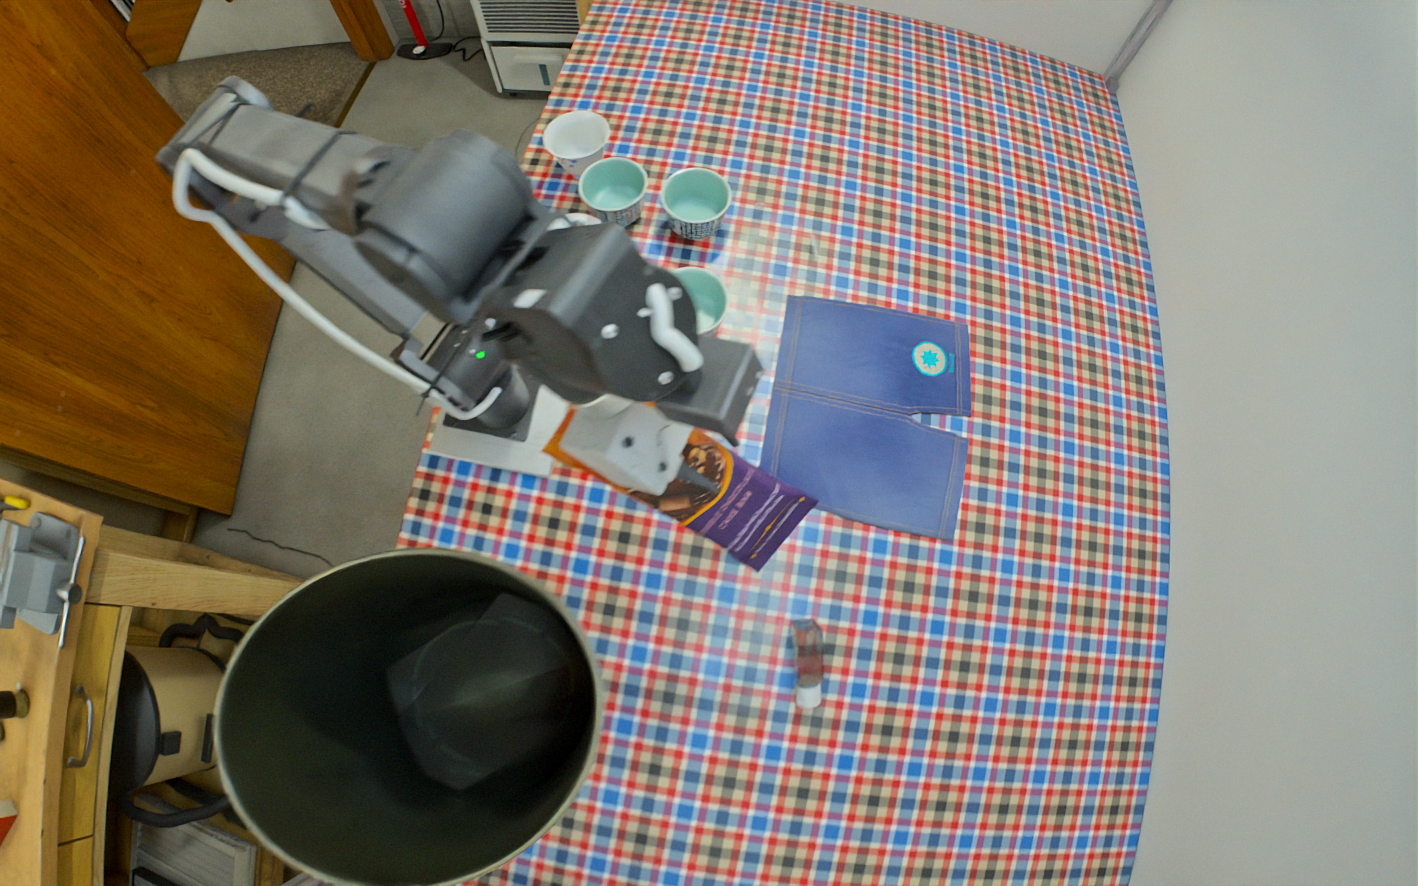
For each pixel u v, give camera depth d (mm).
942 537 646
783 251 742
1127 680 601
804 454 670
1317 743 359
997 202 772
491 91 1979
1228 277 585
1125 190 789
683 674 611
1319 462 428
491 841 345
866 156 787
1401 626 306
